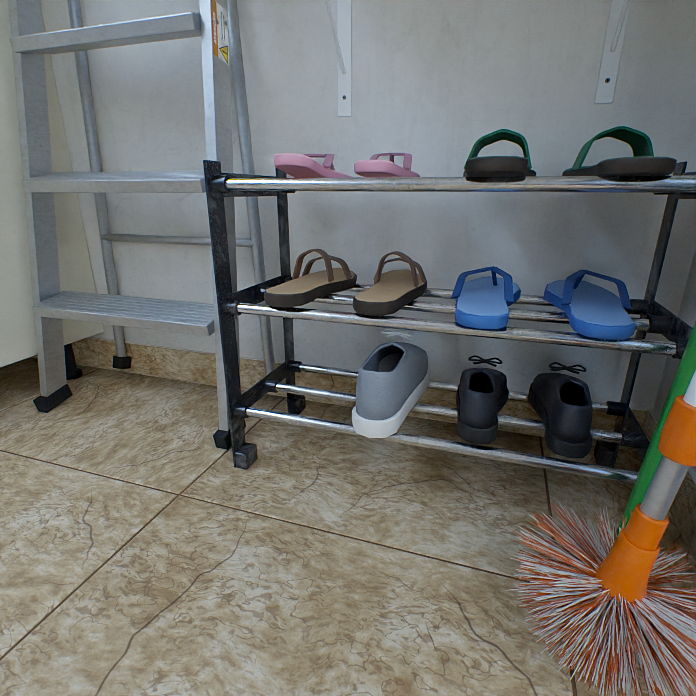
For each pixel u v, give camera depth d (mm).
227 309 640
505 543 573
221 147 695
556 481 697
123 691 402
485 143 612
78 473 713
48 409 905
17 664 425
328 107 765
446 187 498
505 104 681
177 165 892
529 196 711
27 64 779
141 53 841
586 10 615
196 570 531
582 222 699
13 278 881
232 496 660
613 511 631
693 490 565
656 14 594
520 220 726
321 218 832
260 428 850
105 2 831
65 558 547
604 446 738
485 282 695
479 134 705
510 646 443
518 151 695
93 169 917
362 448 785
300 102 777
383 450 779
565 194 694
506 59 662
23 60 772
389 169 539
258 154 831
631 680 387
